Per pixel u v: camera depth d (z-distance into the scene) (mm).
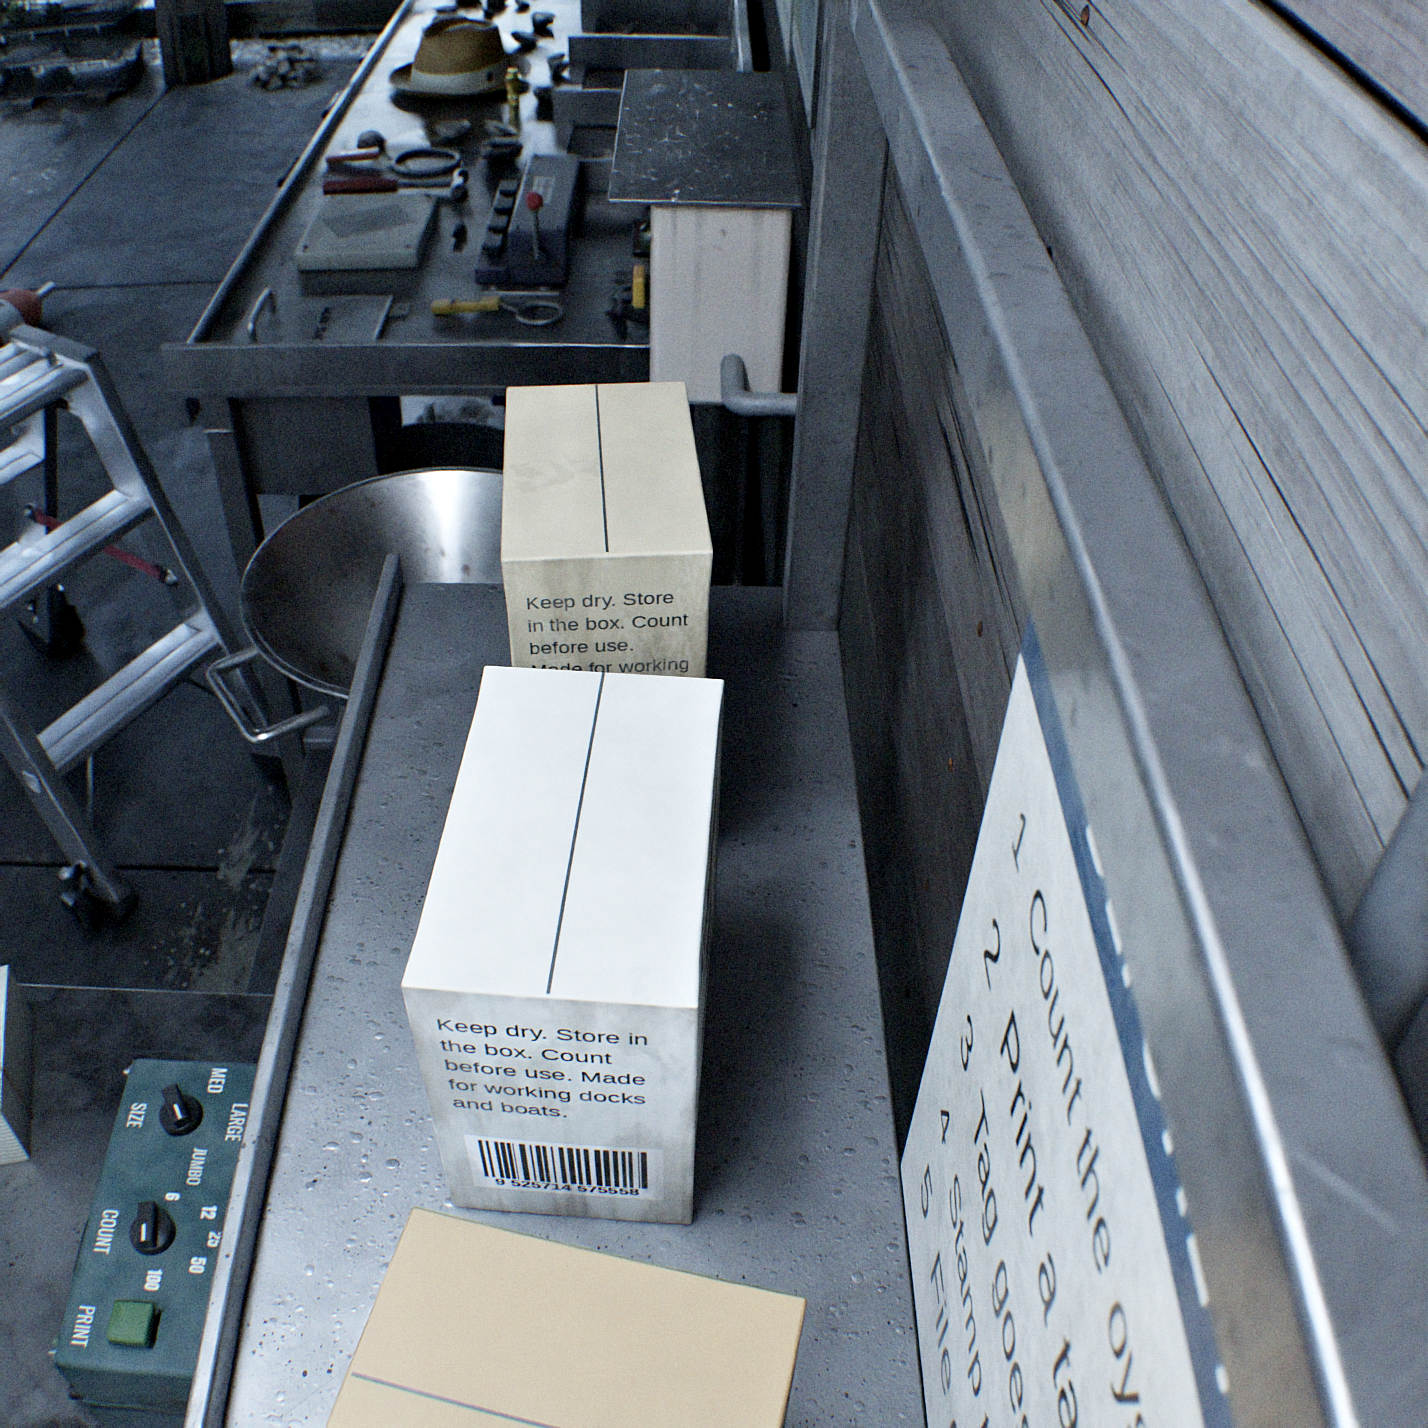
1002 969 337
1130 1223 234
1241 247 336
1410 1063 251
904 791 859
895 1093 871
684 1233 511
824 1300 493
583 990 421
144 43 5267
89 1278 776
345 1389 364
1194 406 372
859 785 1071
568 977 424
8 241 4146
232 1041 1045
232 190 4425
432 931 435
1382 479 267
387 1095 548
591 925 440
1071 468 242
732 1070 565
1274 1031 156
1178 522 386
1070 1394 263
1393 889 212
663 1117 461
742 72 1192
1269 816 182
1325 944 166
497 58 2571
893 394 917
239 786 2447
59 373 2030
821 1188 527
